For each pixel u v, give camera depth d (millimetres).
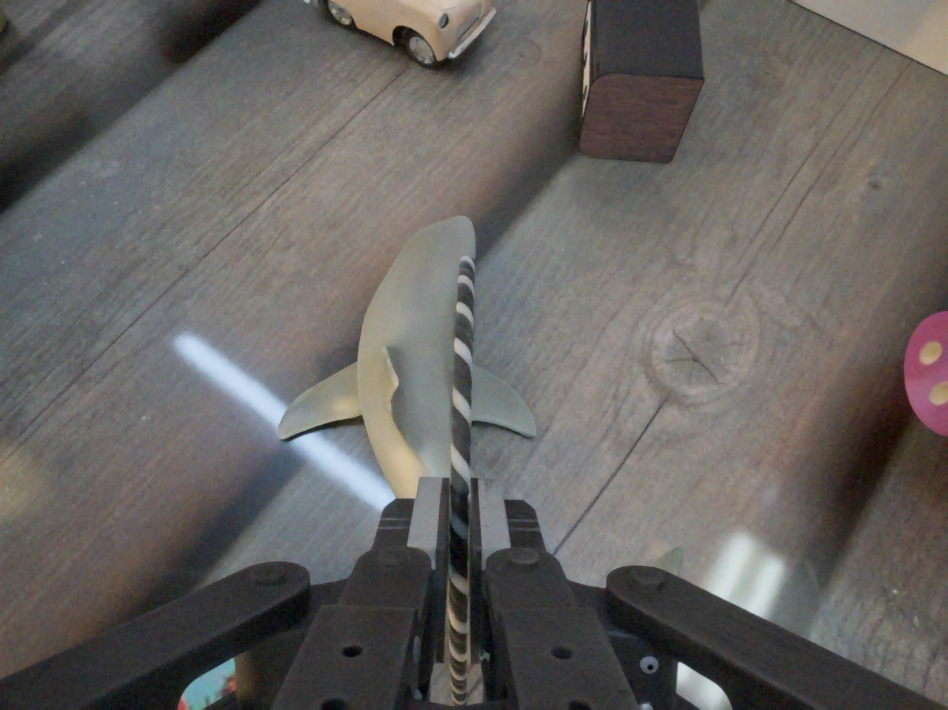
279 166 301
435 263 244
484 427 252
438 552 112
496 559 106
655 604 93
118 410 255
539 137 308
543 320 270
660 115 274
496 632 87
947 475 244
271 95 319
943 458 246
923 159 302
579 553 233
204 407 255
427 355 223
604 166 301
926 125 310
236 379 260
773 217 290
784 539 235
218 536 236
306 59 328
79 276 279
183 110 315
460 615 146
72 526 238
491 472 245
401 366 215
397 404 205
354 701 66
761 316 270
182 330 269
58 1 346
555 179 298
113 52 331
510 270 279
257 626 90
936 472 244
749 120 311
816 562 232
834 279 277
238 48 331
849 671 79
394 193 295
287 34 335
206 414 254
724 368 261
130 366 262
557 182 297
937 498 240
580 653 74
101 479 244
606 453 248
